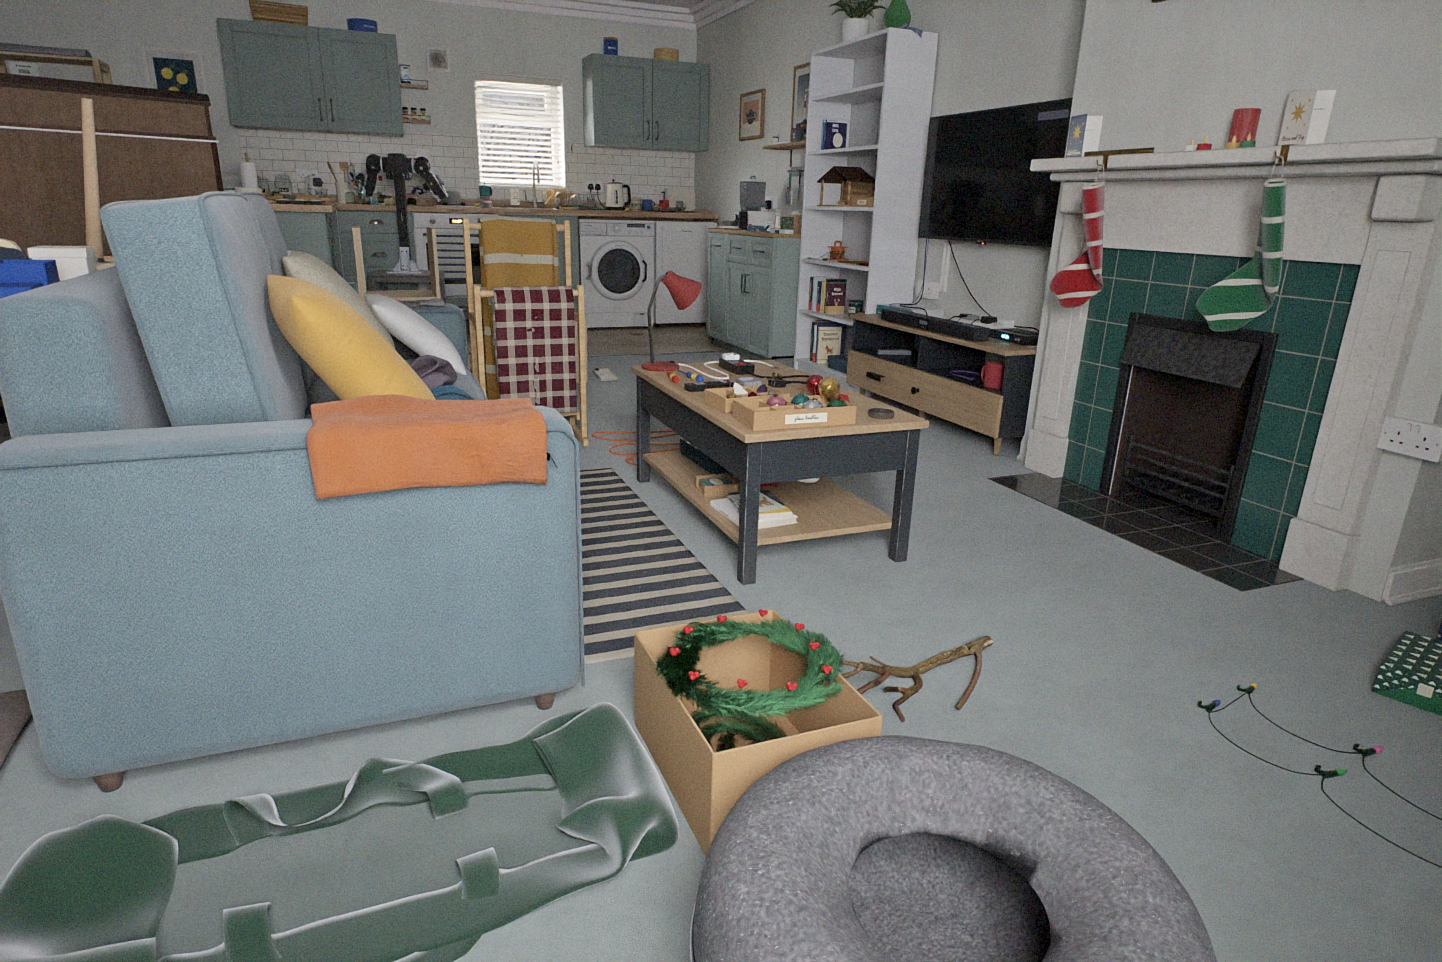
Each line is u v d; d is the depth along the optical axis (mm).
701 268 6977
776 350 5289
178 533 1294
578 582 1608
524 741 1499
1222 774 1550
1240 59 2496
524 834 1351
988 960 1144
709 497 2613
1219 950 1175
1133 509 2941
